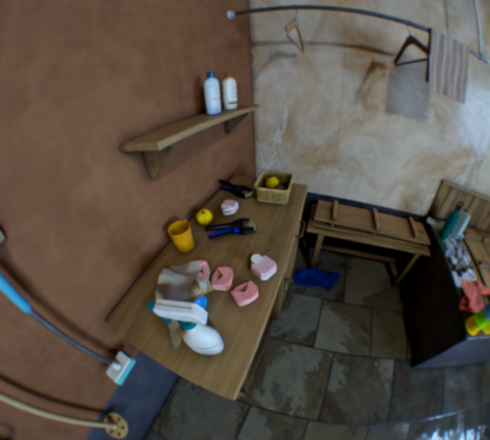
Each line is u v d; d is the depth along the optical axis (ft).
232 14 2.023
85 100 0.943
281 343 3.478
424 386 2.070
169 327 1.400
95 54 0.823
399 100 2.725
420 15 1.333
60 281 1.017
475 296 1.873
